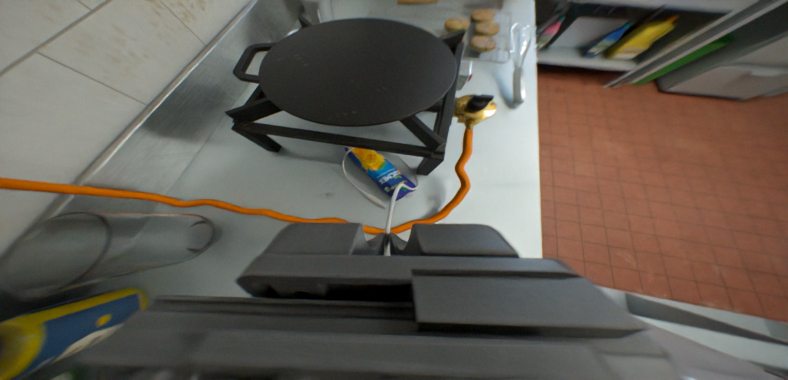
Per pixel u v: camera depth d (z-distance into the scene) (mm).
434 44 278
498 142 365
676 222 1128
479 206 318
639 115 1435
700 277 1016
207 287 280
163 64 296
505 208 315
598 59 1404
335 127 387
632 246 1083
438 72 256
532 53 460
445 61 264
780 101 1456
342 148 367
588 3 1313
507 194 325
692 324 700
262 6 417
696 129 1376
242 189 339
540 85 1574
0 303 210
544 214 1164
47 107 212
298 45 284
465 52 467
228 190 339
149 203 318
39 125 211
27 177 212
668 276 1021
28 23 190
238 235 308
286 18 493
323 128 387
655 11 1271
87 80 233
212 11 340
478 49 435
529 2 543
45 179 224
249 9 391
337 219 302
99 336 223
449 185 333
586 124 1413
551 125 1417
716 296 982
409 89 245
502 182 333
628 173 1255
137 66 270
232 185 342
